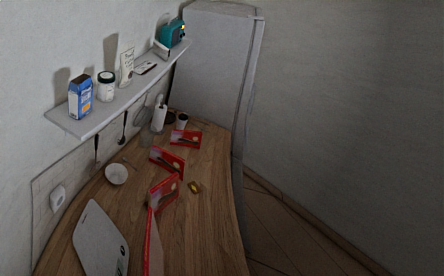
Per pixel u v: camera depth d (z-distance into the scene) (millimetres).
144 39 1305
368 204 1616
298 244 1681
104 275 813
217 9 1575
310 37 1527
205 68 1549
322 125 1601
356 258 1726
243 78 1345
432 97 1391
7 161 674
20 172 724
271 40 1664
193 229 936
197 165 1169
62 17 798
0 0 616
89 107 779
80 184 1036
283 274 1555
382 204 1588
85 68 929
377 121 1487
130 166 1184
